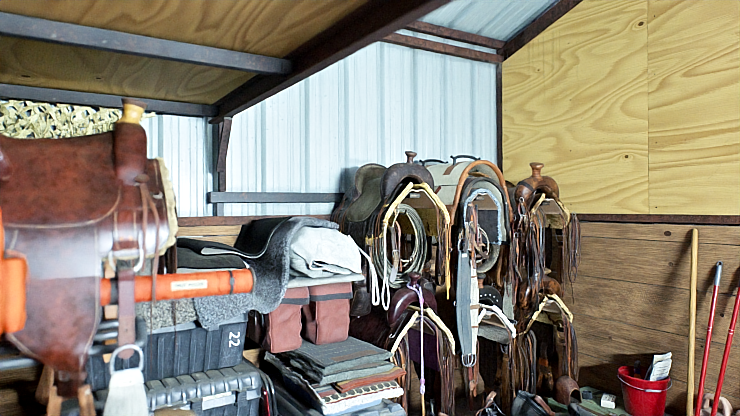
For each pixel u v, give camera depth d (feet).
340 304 9.083
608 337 11.236
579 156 11.843
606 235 11.265
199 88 8.113
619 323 11.022
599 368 11.427
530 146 13.057
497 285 10.844
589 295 11.625
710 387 9.529
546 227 12.334
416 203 10.010
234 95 8.572
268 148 10.461
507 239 10.781
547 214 12.029
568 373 12.110
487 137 13.860
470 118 13.672
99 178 4.972
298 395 8.610
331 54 5.293
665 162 10.191
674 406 10.073
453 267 10.181
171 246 5.633
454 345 9.726
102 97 8.428
